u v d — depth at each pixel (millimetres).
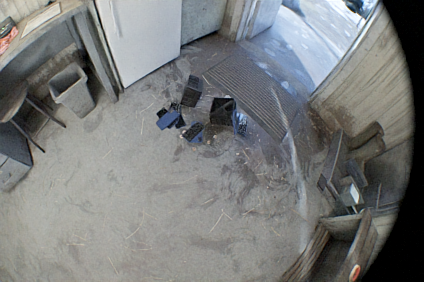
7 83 749
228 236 715
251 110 1078
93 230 728
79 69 848
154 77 1225
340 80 703
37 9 613
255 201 799
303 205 742
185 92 968
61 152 947
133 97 1140
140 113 1078
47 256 587
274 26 1798
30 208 737
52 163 908
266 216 747
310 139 964
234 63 1305
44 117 1082
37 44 785
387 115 352
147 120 1054
